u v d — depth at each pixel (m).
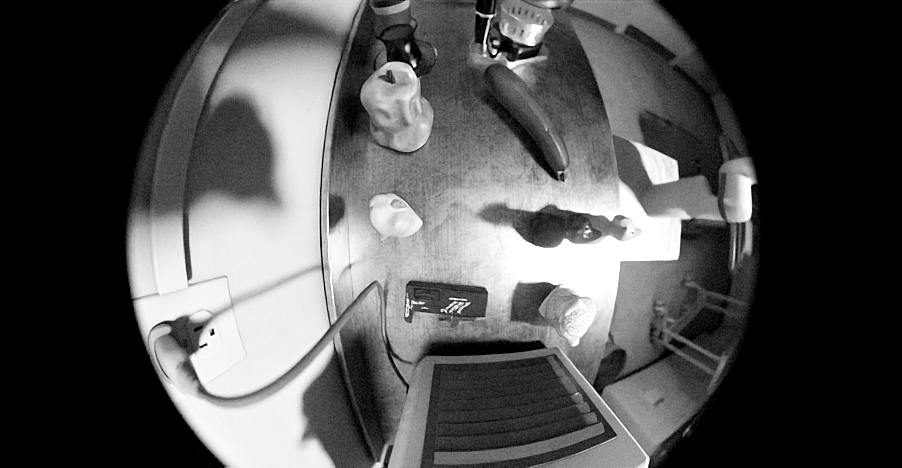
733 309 0.819
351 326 0.294
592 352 0.305
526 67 0.287
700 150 1.035
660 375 0.888
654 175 0.403
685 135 1.044
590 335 0.304
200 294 0.077
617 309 1.150
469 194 0.301
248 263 0.135
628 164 0.406
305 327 0.209
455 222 0.303
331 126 0.242
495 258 0.303
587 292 0.301
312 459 0.130
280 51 0.123
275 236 0.174
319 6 0.142
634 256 0.416
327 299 0.253
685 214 0.272
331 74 0.236
